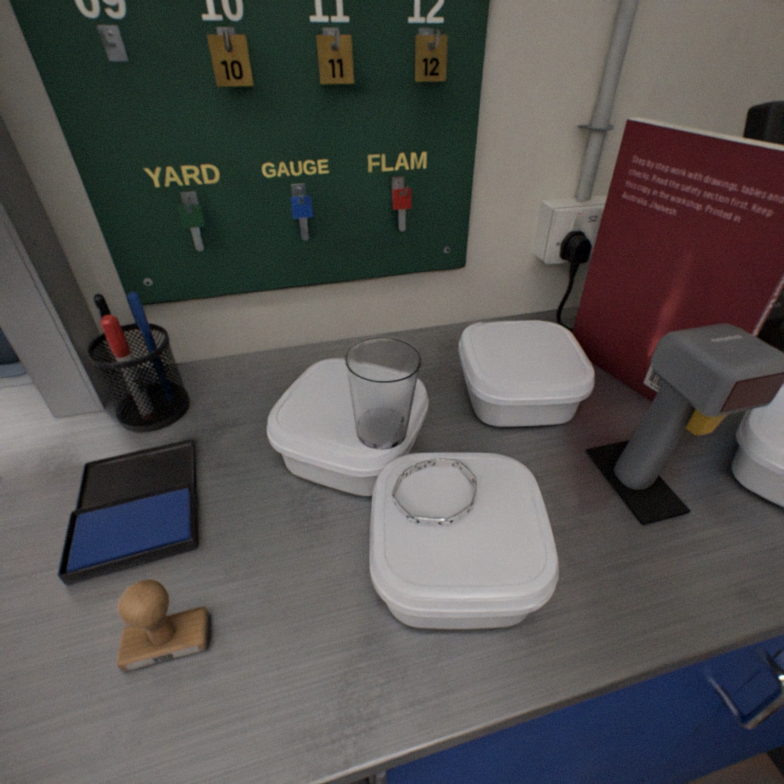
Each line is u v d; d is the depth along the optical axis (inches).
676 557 17.77
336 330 28.39
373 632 15.54
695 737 28.87
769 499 19.64
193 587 16.63
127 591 13.44
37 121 19.01
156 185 20.76
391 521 15.59
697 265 20.43
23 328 20.22
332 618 15.87
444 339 28.78
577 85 23.79
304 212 22.37
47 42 17.27
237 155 20.94
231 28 18.32
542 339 23.83
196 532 17.85
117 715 13.70
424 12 19.72
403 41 20.11
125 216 21.16
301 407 19.75
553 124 24.61
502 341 23.63
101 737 13.31
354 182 22.97
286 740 13.27
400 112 21.69
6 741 13.26
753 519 19.12
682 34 23.73
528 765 21.42
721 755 36.54
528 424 22.74
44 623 15.65
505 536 15.15
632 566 17.46
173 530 17.73
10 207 18.00
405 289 28.02
